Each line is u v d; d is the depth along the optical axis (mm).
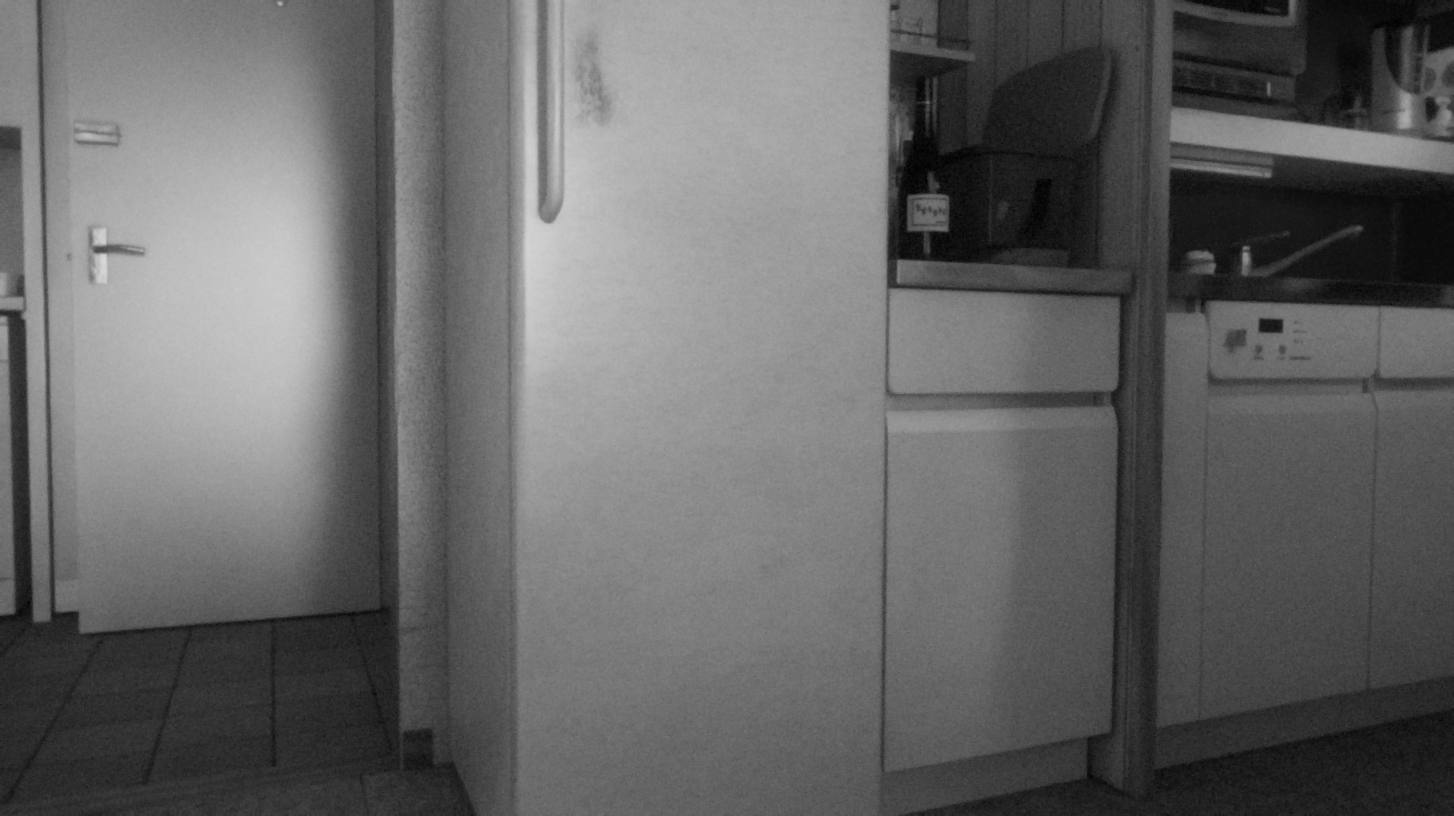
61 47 2931
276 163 2907
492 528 1497
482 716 1589
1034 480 1735
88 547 2780
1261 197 2716
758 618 1484
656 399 1409
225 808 1742
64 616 2997
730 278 1445
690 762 1452
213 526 2888
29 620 2952
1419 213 2868
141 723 2142
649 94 1387
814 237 1494
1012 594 1727
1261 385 1952
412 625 1907
